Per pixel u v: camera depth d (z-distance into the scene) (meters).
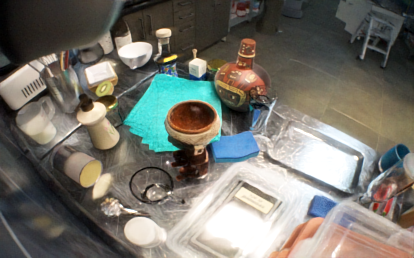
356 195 0.459
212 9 1.947
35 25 0.060
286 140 0.566
